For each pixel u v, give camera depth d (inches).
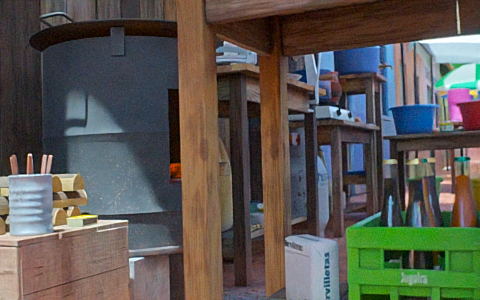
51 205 51.45
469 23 47.51
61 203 60.34
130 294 60.89
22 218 49.50
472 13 47.39
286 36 54.75
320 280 40.06
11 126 78.50
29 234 49.49
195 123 40.74
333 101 155.35
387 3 50.54
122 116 65.02
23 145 80.43
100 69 65.08
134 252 64.73
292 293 42.99
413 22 49.55
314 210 121.22
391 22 50.39
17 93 79.67
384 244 37.61
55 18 87.08
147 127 65.56
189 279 40.97
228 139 140.78
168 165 66.73
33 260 48.48
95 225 57.01
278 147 54.24
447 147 171.52
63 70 66.78
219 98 90.57
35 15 83.19
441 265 41.58
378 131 193.33
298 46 54.22
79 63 65.69
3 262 47.56
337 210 139.38
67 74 66.45
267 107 54.73
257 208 118.78
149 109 65.82
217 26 44.47
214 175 41.47
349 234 38.65
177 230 67.22
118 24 64.69
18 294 46.92
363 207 175.51
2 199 53.53
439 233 36.08
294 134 137.58
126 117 65.08
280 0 38.41
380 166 193.05
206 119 40.64
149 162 65.67
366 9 51.37
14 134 78.96
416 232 36.71
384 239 37.61
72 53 66.07
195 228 40.75
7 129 77.83
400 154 191.26
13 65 79.11
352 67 183.70
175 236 67.02
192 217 40.86
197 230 40.68
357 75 182.08
